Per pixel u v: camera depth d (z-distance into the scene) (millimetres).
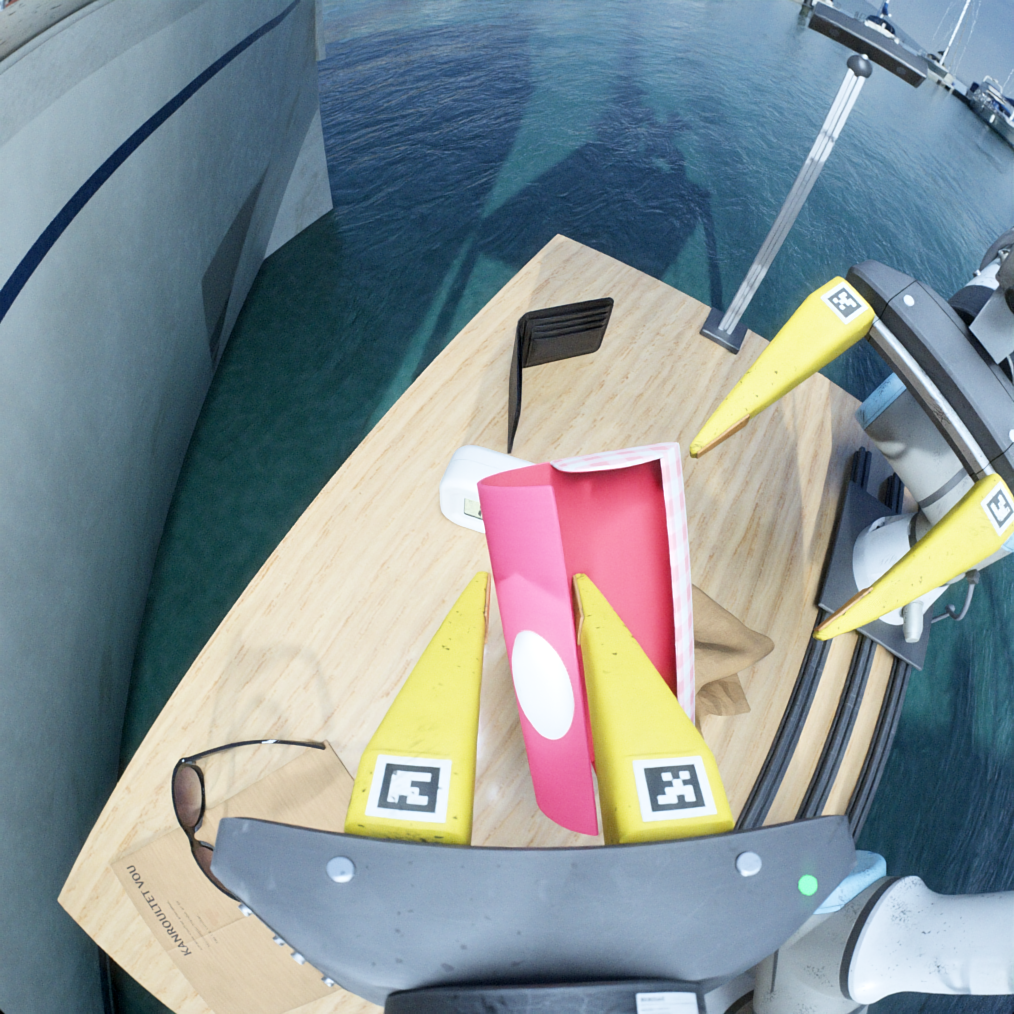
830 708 471
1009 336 152
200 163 766
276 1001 294
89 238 487
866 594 185
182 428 1259
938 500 383
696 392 630
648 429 597
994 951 92
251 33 698
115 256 581
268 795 391
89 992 449
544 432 581
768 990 203
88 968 492
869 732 459
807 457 607
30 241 357
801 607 519
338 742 425
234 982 296
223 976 296
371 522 518
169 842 352
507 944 71
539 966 67
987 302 156
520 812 413
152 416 948
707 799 106
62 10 189
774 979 204
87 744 734
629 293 697
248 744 382
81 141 367
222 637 452
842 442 626
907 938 149
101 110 372
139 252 657
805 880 76
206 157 785
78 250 471
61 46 227
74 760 652
